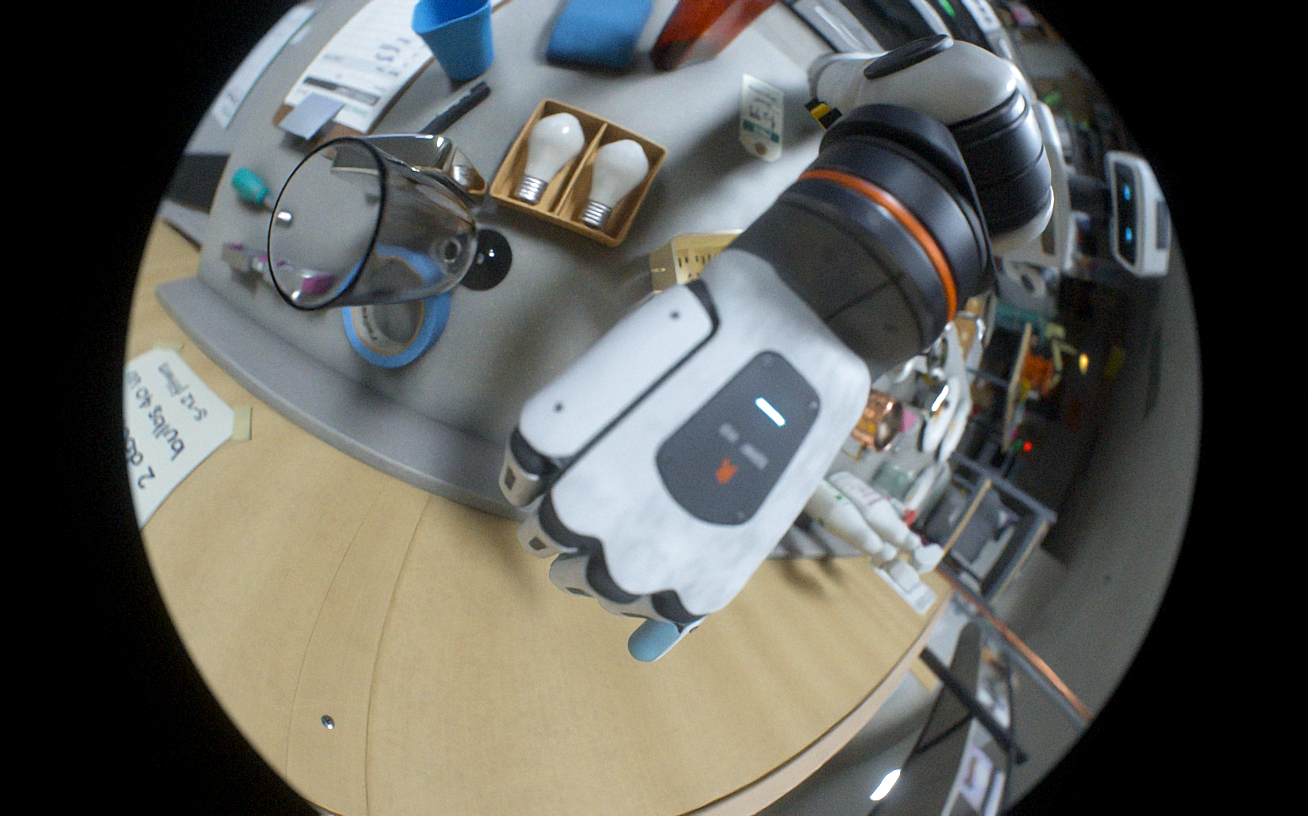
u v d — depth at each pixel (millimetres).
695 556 67
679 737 111
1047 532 2409
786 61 210
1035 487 3169
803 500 70
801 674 195
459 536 185
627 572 63
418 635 99
